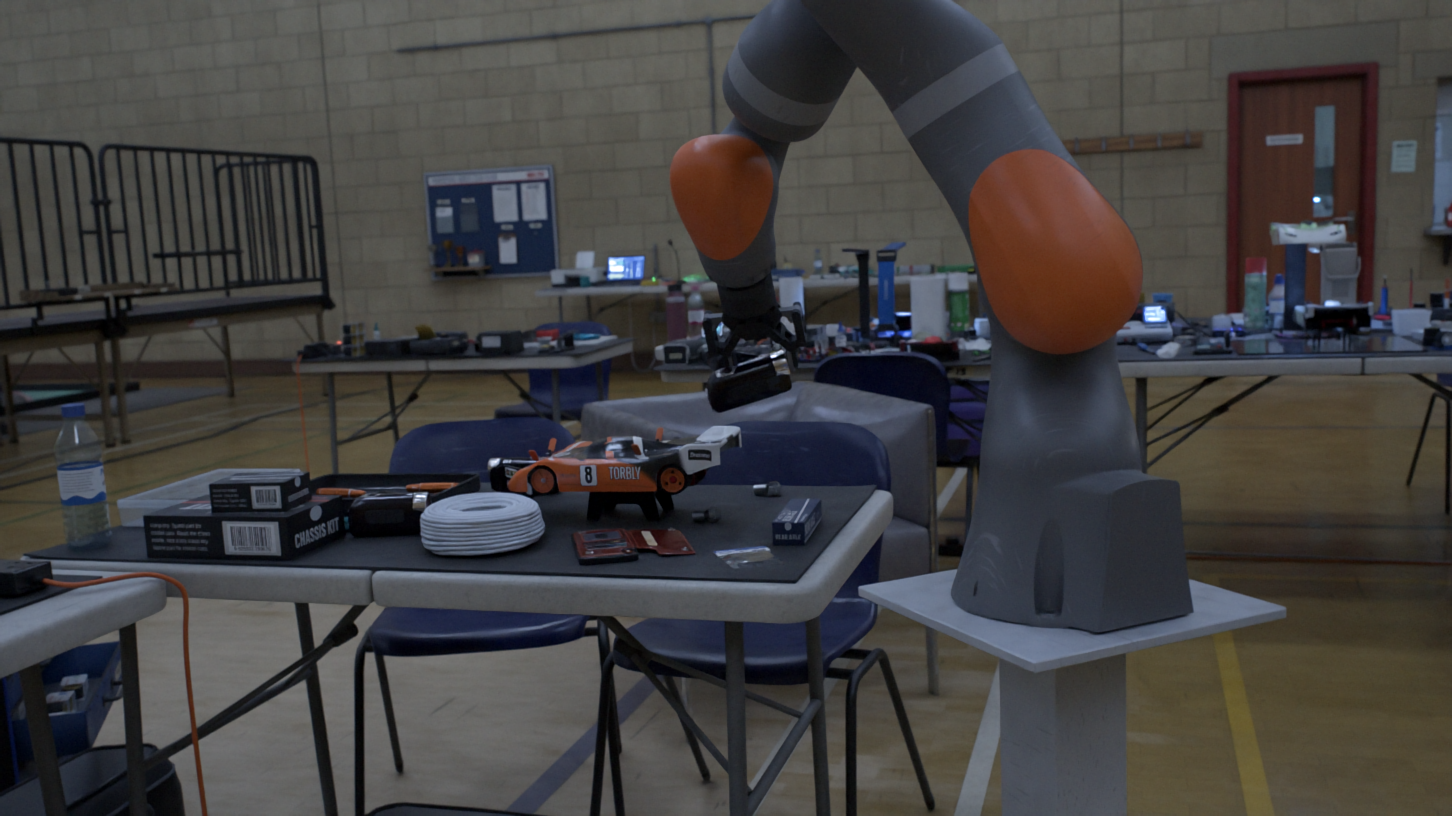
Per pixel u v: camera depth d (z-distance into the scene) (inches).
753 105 60.79
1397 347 147.02
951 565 179.97
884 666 95.25
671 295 196.49
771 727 125.17
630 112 437.16
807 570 66.79
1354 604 154.14
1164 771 111.25
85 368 515.55
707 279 417.45
